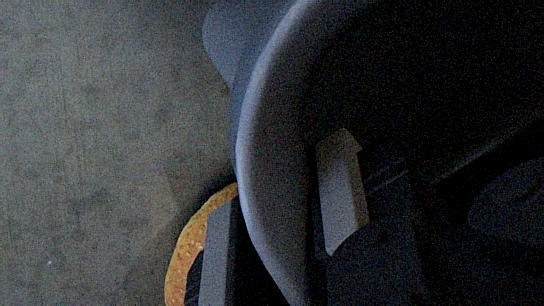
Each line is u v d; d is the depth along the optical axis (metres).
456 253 0.110
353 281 0.112
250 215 0.131
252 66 0.139
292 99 0.133
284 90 0.129
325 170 0.143
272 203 0.133
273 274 0.134
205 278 0.144
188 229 0.356
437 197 0.142
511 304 0.103
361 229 0.116
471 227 0.112
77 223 0.362
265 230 0.132
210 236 0.155
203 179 0.362
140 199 0.362
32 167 0.348
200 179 0.361
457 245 0.111
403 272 0.106
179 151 0.355
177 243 0.364
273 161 0.132
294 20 0.123
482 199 0.106
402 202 0.128
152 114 0.346
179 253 0.357
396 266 0.108
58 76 0.334
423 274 0.103
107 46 0.332
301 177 0.141
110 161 0.352
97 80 0.337
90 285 0.375
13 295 0.371
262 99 0.126
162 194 0.362
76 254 0.368
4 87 0.332
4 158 0.344
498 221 0.100
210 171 0.360
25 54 0.328
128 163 0.354
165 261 0.375
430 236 0.117
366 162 0.144
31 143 0.343
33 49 0.328
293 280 0.135
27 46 0.327
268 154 0.131
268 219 0.132
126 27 0.330
